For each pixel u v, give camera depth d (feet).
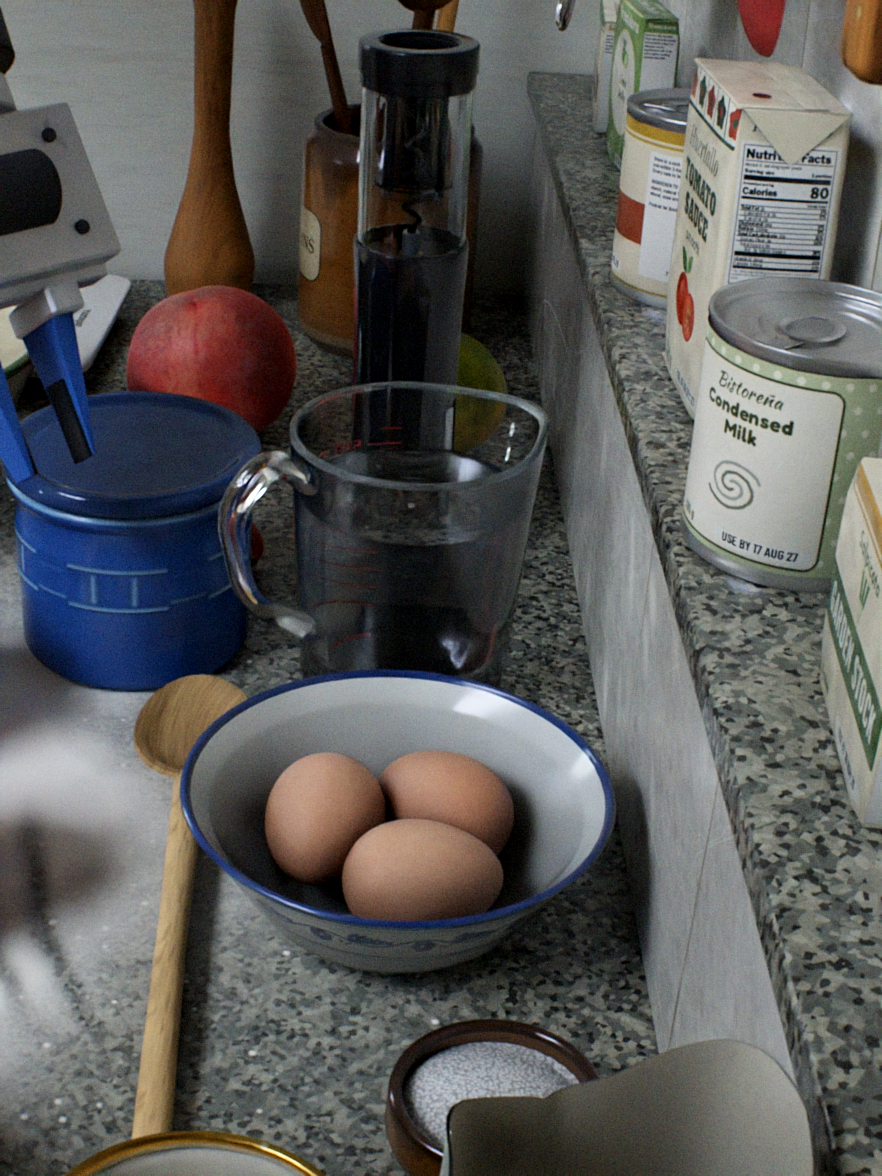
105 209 2.239
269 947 2.051
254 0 3.733
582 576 2.776
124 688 2.489
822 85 2.301
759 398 1.733
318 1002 1.974
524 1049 1.805
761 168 1.989
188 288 3.757
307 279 3.617
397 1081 1.715
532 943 2.091
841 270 2.196
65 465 2.431
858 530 1.533
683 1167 1.213
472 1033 1.798
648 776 2.095
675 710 1.943
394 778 2.107
